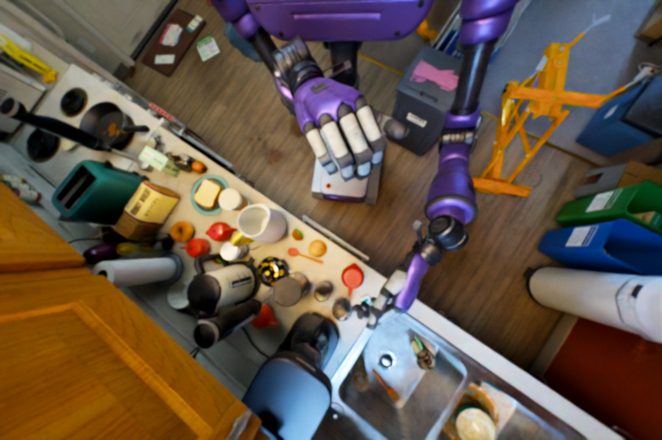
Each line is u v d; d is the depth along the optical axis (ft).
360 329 2.450
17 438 0.576
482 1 1.434
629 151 4.978
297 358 1.543
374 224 5.537
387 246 5.426
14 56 3.252
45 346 0.786
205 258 2.219
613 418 3.265
